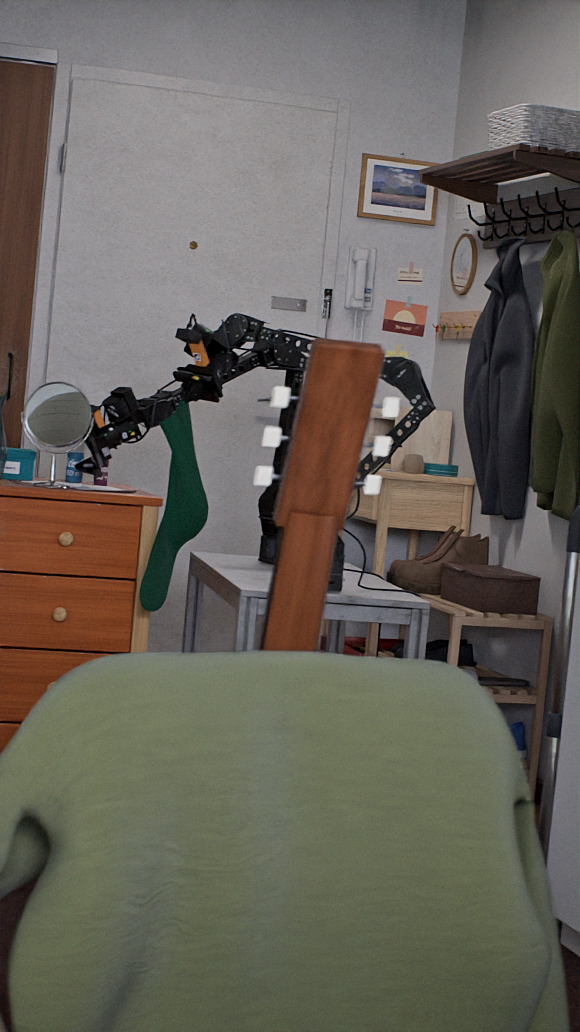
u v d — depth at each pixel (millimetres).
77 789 1534
